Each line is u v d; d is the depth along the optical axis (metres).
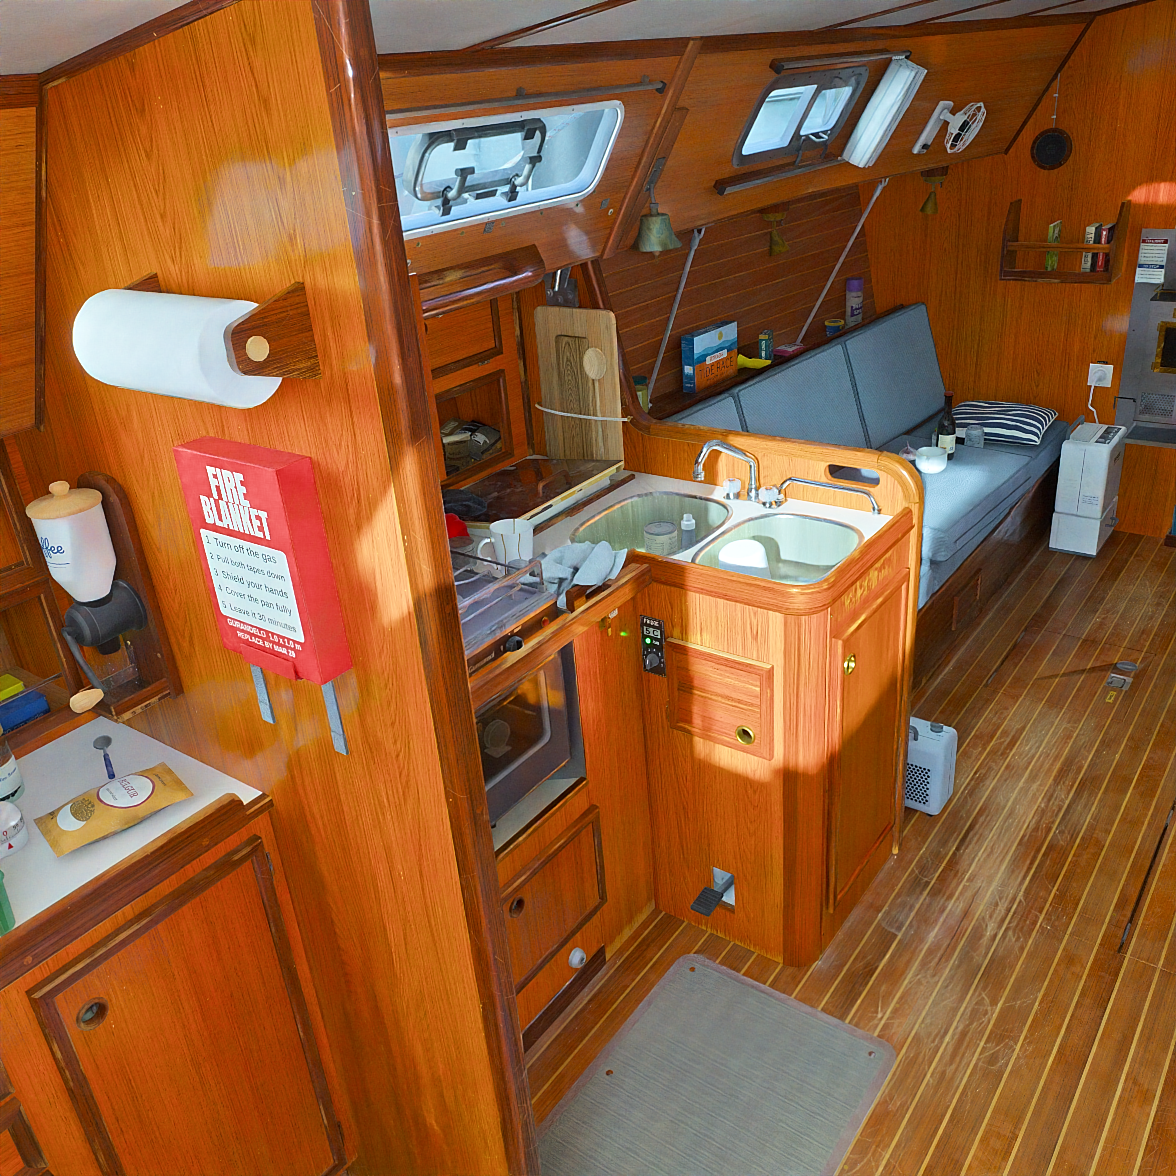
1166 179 3.687
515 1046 1.445
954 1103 2.024
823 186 3.311
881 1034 2.178
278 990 1.658
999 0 2.788
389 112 1.622
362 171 0.948
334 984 1.688
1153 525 4.166
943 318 4.333
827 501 2.388
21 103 1.192
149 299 1.091
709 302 3.779
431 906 1.409
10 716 1.704
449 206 1.887
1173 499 4.085
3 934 1.329
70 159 1.223
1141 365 3.779
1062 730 3.073
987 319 4.231
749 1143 1.978
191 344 1.016
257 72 0.989
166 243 1.177
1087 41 3.665
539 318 2.635
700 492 2.518
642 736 2.338
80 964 1.358
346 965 1.635
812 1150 1.956
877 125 3.091
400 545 1.143
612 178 2.313
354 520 1.174
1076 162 3.829
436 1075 1.600
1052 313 4.078
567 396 2.661
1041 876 2.549
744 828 2.268
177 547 1.432
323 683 1.258
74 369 1.408
